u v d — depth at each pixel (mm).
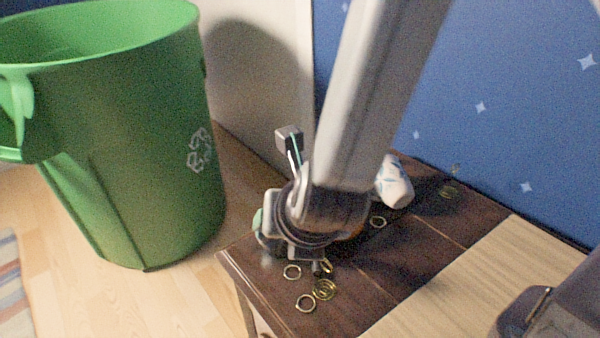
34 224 1456
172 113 972
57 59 1193
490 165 755
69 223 1448
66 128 842
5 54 1056
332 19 952
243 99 1611
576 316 313
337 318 544
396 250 640
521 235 635
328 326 534
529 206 724
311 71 1101
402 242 653
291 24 1106
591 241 658
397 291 574
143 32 1283
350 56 173
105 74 794
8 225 1461
